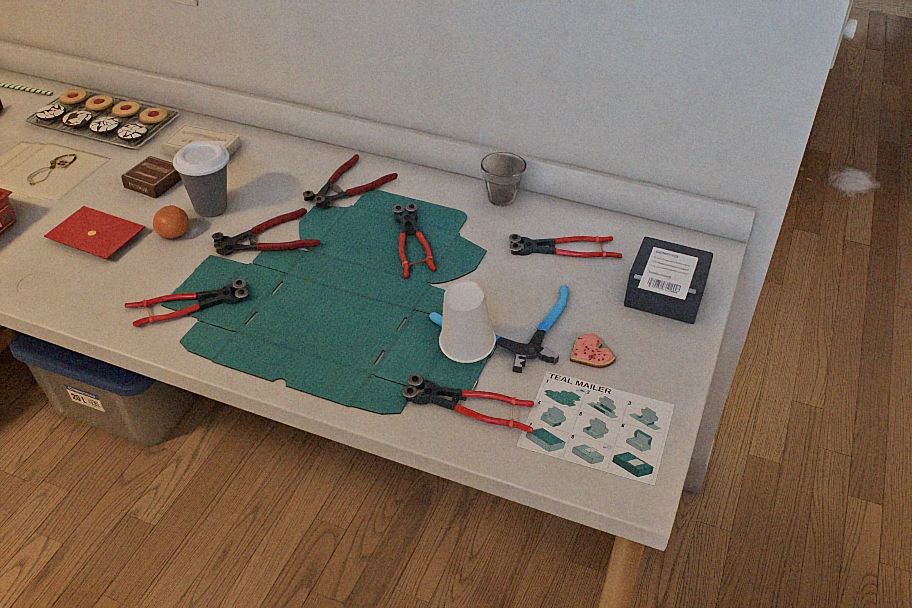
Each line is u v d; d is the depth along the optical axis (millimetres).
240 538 2036
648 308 1484
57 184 1754
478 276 1557
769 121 1504
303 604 1914
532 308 1497
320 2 1698
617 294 1526
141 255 1590
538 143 1710
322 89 1827
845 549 2029
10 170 1791
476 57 1645
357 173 1793
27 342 2154
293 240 1627
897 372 2457
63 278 1540
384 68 1737
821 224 2971
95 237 1604
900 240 2912
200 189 1620
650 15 1470
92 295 1508
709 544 2038
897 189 3136
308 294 1512
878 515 2099
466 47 1640
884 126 3466
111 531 2042
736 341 1823
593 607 1918
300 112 1851
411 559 2002
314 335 1437
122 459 2199
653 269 1458
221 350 1410
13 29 2061
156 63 1957
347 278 1544
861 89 3696
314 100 1853
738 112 1516
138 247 1607
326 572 1974
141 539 2028
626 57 1532
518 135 1716
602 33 1522
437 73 1698
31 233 1635
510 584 1957
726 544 2038
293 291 1517
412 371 1380
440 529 2062
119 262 1575
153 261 1578
